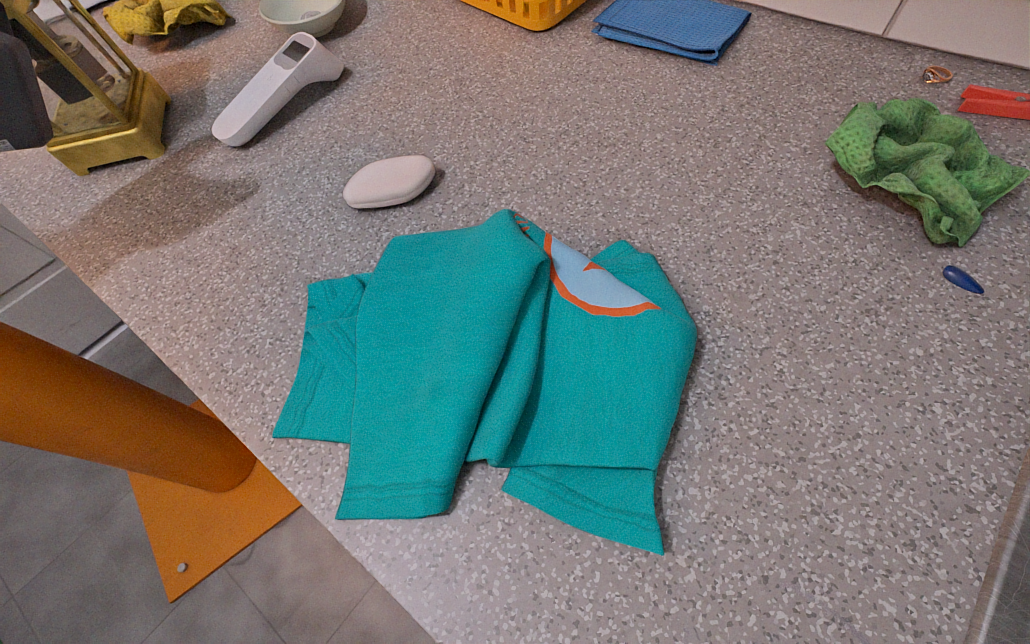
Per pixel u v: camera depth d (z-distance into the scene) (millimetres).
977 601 253
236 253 419
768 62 470
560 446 298
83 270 426
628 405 300
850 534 272
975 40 431
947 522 270
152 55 583
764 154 414
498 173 434
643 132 441
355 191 410
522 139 452
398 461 303
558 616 266
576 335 327
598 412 304
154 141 484
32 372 750
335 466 319
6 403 730
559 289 343
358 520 301
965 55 444
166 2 566
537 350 322
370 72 527
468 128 467
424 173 415
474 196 423
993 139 396
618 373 310
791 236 371
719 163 414
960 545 265
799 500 282
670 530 281
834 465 289
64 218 460
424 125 475
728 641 253
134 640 1099
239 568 1148
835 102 435
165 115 524
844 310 337
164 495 1238
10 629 1140
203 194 459
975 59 442
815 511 279
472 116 475
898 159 356
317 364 350
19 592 1176
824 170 399
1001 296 331
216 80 547
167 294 404
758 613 258
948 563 261
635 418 295
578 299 334
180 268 416
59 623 1134
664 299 334
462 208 418
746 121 435
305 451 326
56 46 406
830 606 257
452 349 311
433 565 284
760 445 299
